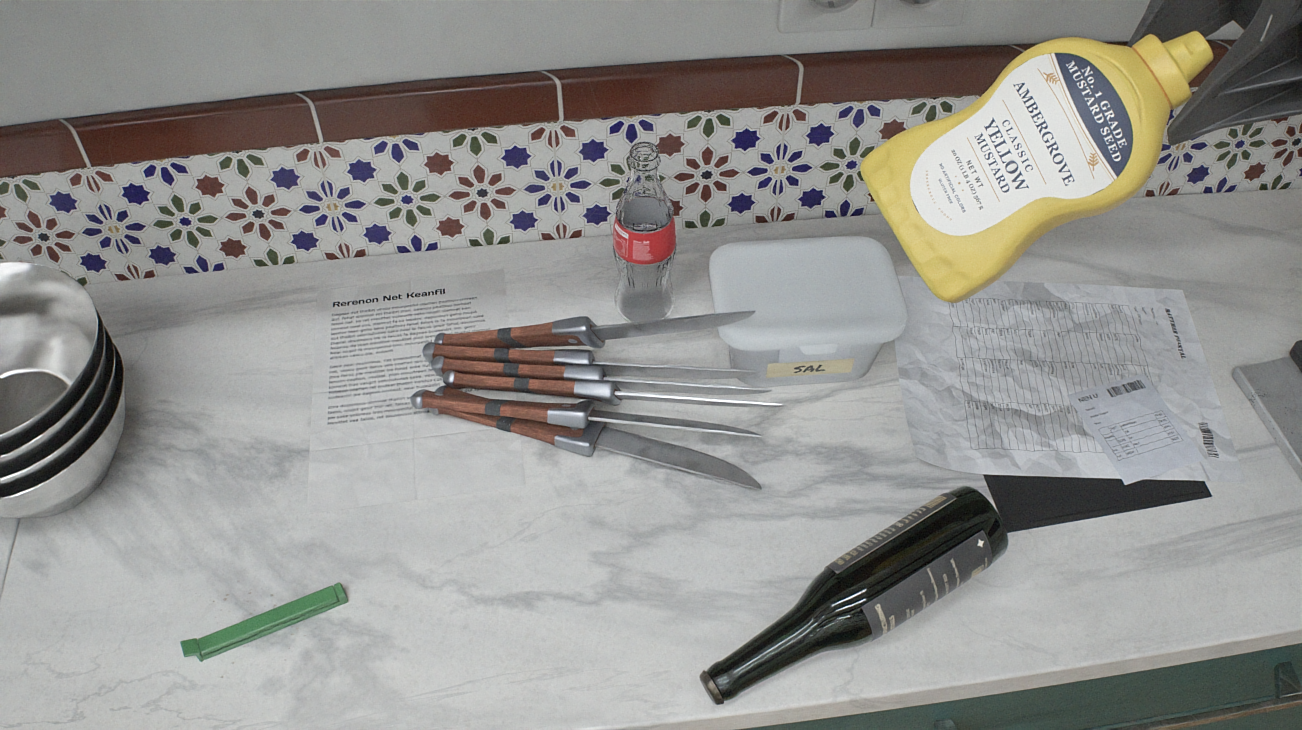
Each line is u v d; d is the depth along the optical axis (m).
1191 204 1.080
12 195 0.914
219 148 0.902
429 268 1.013
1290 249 1.041
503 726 0.738
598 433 0.879
